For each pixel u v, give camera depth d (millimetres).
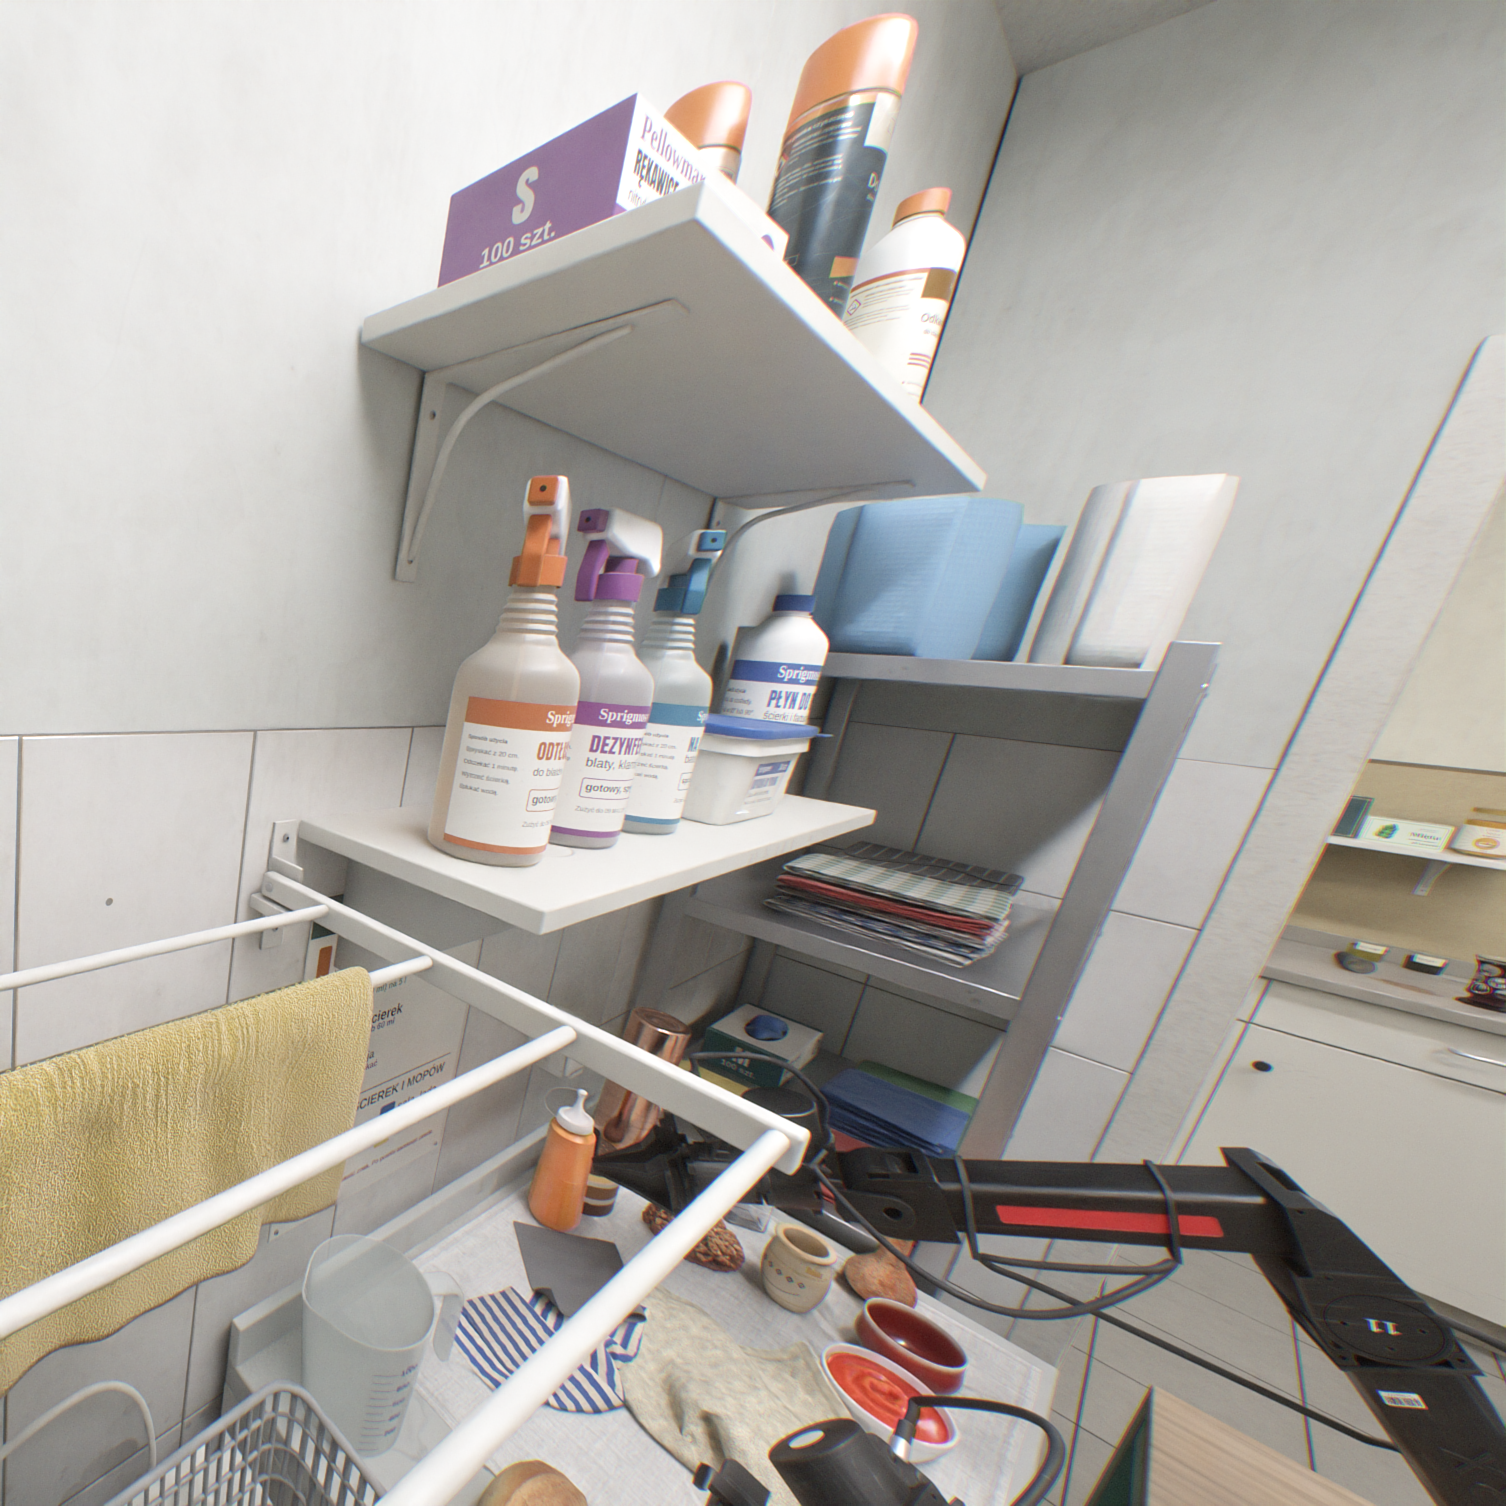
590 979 1054
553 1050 365
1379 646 910
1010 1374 777
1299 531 957
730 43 686
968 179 1116
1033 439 1140
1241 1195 551
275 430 502
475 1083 326
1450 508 867
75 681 463
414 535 591
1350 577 930
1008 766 1185
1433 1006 1856
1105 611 851
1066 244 1099
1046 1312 583
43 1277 317
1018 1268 1218
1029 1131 1196
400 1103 825
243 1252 386
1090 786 1116
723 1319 816
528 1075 1014
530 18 539
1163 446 1040
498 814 503
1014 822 1184
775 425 619
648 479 801
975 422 1190
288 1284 790
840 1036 1391
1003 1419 728
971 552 863
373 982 419
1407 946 2153
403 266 530
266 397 491
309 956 662
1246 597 994
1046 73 1103
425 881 506
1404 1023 1901
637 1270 230
